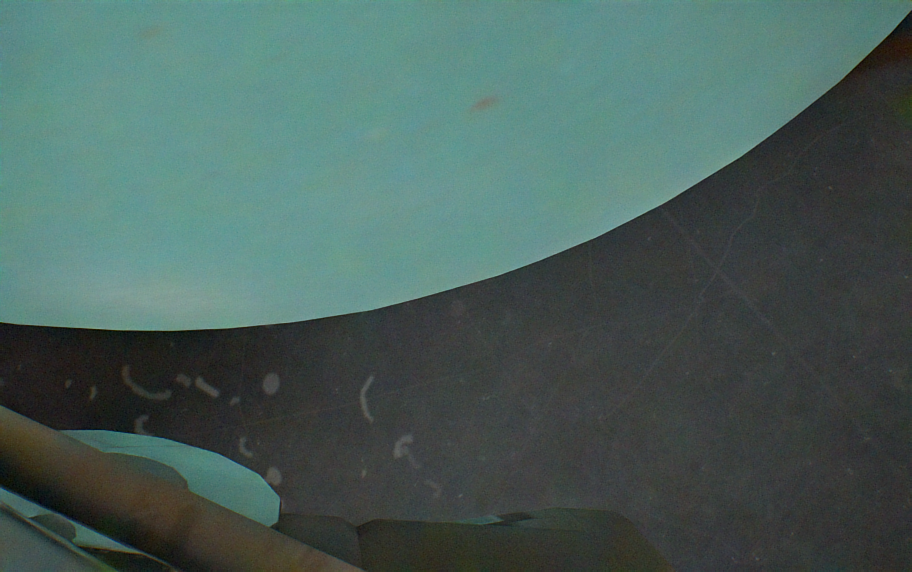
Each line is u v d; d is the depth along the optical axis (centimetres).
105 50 22.5
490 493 40.0
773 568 37.9
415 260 31.0
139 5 22.0
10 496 12.4
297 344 42.0
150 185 25.7
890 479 37.7
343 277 30.8
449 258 31.5
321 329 41.9
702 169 33.3
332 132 25.8
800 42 30.3
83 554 6.9
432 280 32.7
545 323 40.4
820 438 38.2
